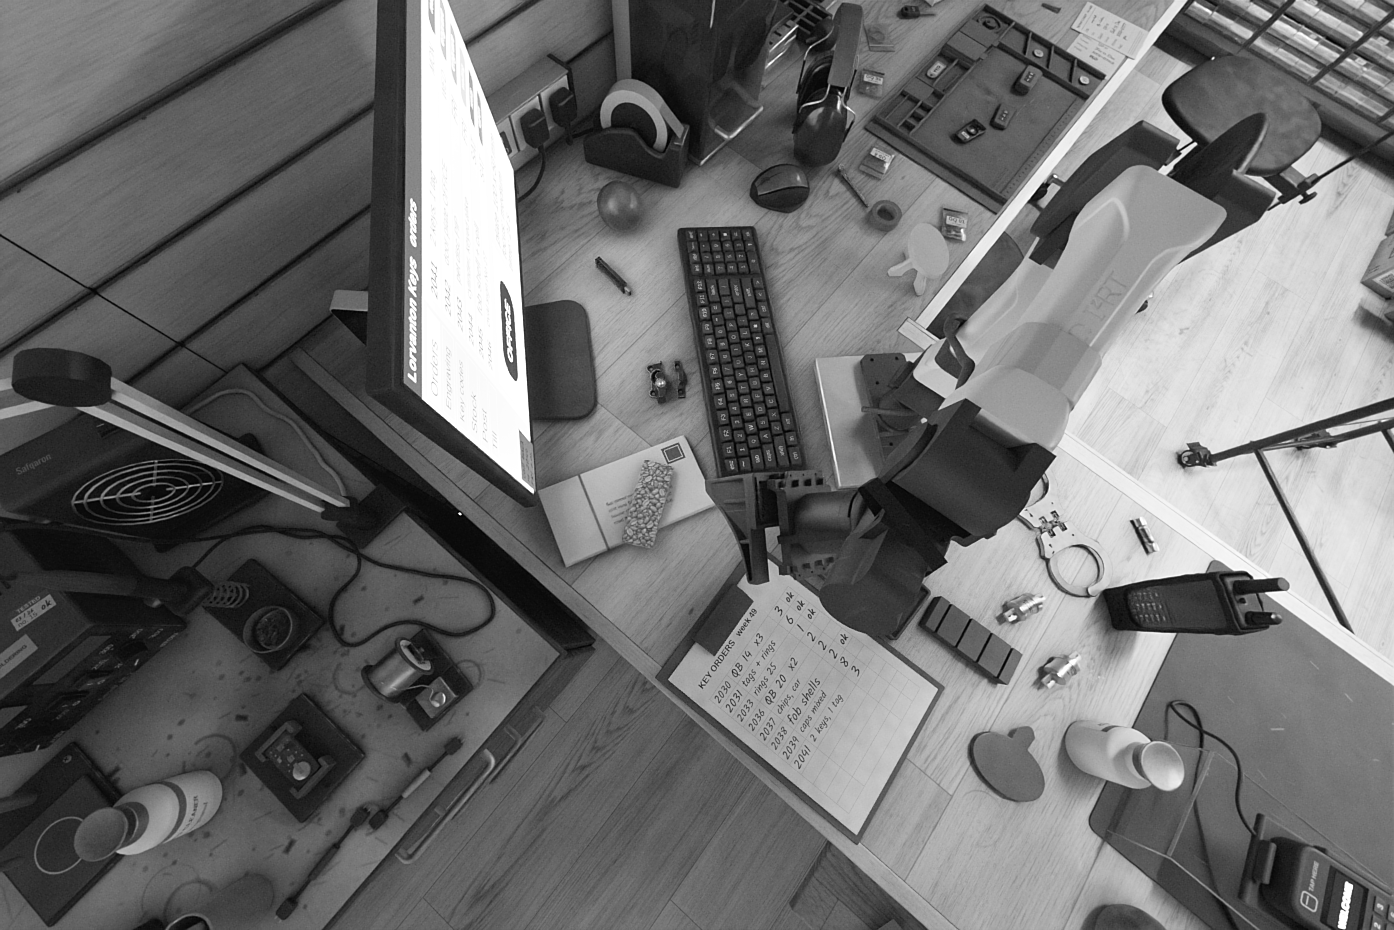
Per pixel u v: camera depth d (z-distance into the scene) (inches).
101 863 19.89
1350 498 68.23
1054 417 12.22
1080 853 24.37
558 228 32.36
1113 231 12.21
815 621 26.35
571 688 54.46
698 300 30.44
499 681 23.18
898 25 40.23
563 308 30.11
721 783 52.94
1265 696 27.07
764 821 52.24
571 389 28.66
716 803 52.38
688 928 49.17
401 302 12.81
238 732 21.85
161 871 20.30
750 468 27.71
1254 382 72.47
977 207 35.45
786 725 24.83
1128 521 29.50
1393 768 26.50
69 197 18.00
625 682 55.02
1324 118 88.85
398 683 20.77
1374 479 69.35
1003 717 25.88
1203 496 66.67
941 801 24.56
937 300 32.95
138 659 20.71
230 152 20.75
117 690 21.96
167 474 21.54
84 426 18.84
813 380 30.60
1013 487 12.29
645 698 54.72
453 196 17.67
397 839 21.19
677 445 28.13
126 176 18.80
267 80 20.21
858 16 28.59
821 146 33.09
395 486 37.84
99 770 21.00
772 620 26.21
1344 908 19.96
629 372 29.84
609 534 26.48
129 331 21.97
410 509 25.38
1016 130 37.71
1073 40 41.28
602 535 26.39
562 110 29.34
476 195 20.37
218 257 22.82
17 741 19.24
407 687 21.29
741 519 18.65
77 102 16.76
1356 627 63.06
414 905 48.09
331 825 21.15
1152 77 89.50
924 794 24.59
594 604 25.97
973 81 38.87
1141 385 70.90
